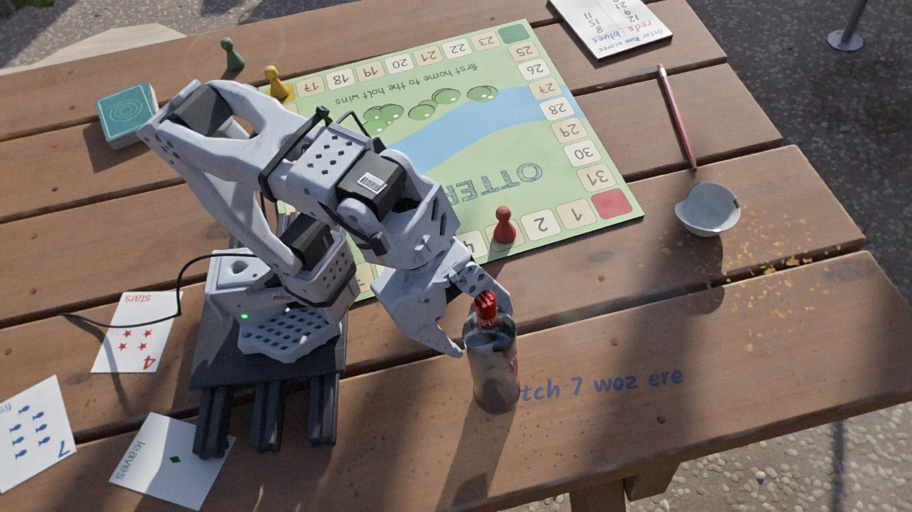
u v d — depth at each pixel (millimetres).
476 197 696
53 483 552
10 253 707
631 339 587
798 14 2005
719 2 2072
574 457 530
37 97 864
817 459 1229
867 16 1973
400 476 532
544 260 645
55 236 716
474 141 746
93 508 537
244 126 797
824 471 1215
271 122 405
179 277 556
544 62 817
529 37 849
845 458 1226
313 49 877
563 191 691
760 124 730
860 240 631
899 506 1170
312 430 536
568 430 543
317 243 491
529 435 543
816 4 2027
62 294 669
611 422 544
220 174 400
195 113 411
